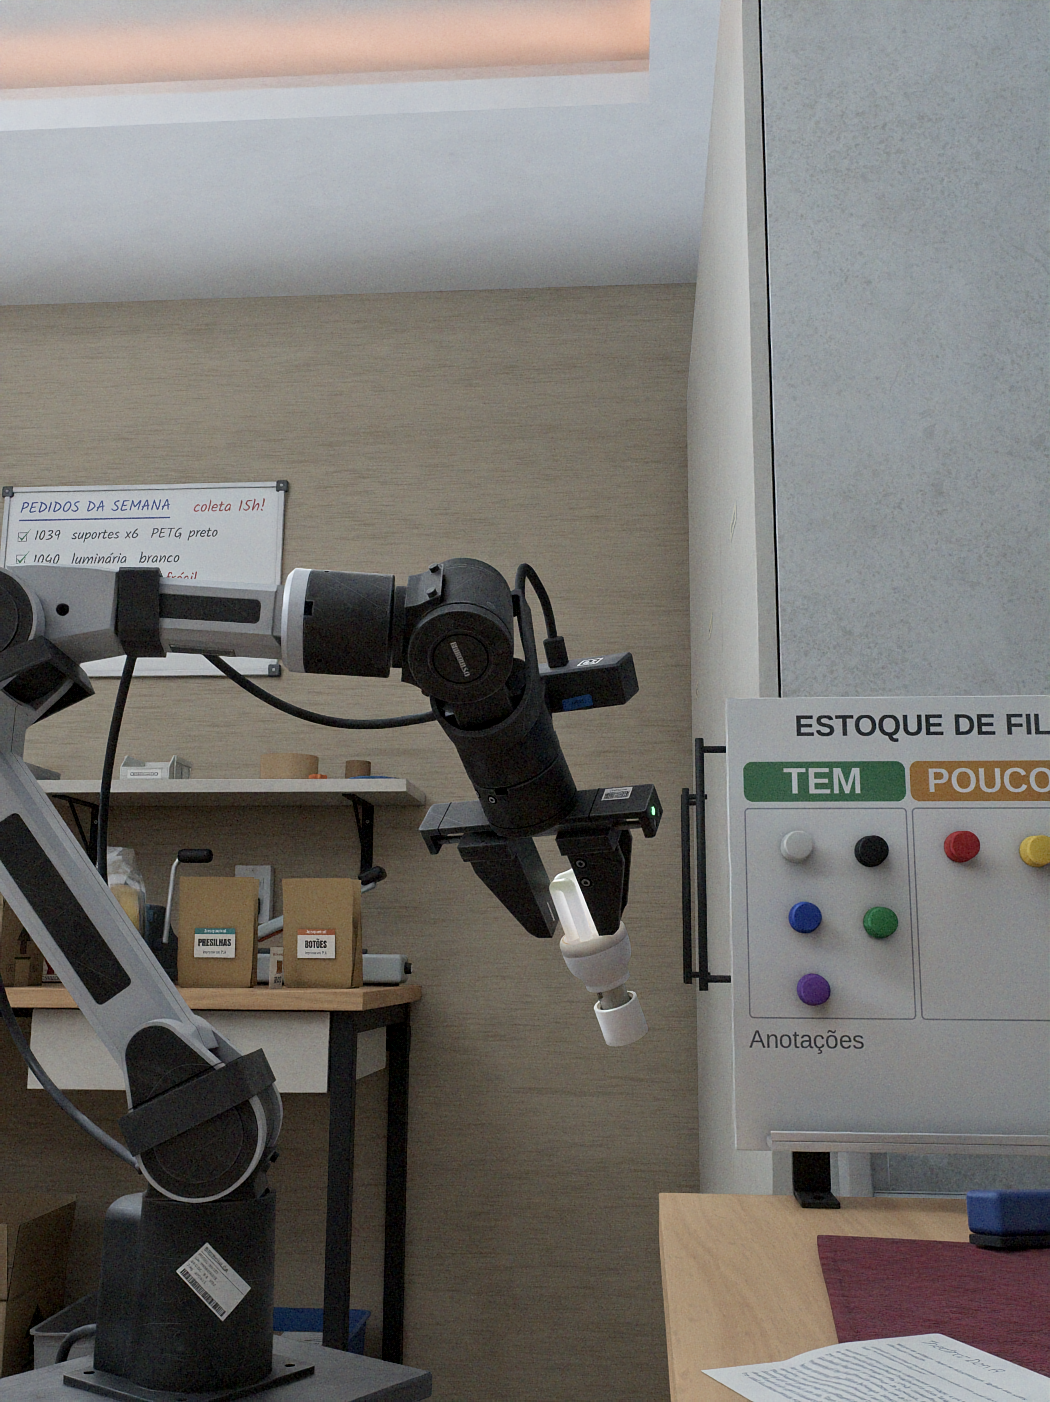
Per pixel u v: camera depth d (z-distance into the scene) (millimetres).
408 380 3010
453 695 748
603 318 3000
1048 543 1247
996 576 1245
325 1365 709
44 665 740
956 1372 493
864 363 1294
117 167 2577
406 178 2607
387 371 3018
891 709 932
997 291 1296
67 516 3005
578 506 2923
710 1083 2157
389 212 2726
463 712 756
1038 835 891
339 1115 2166
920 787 920
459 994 2748
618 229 2784
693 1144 2657
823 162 1336
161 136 2479
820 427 1285
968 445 1270
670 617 2860
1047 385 1275
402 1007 2674
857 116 1343
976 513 1257
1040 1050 882
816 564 1260
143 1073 666
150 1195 670
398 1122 2664
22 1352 2386
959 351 1288
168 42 2527
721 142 1694
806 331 1304
